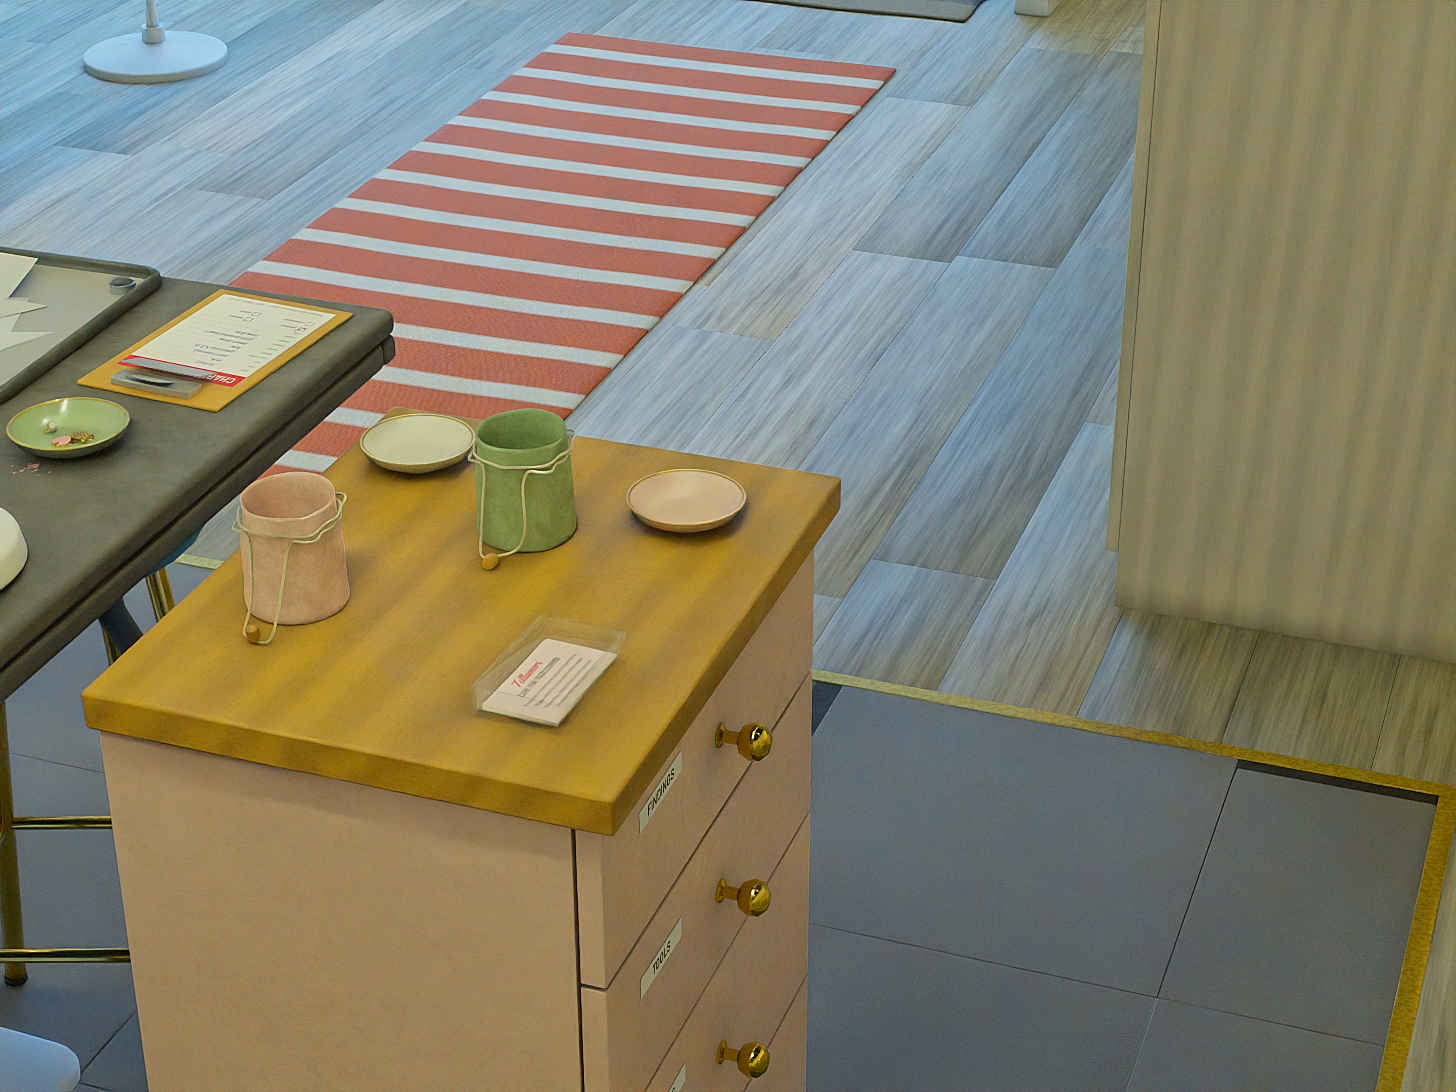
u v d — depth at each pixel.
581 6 5.861
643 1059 1.742
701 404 4.036
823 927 2.864
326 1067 1.762
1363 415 3.241
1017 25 5.731
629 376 4.127
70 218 4.729
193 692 1.660
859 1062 2.664
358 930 1.693
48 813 3.061
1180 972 2.793
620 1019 1.682
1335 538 3.329
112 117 5.210
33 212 4.755
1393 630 3.359
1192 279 3.236
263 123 5.177
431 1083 1.734
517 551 1.821
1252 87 3.101
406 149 5.044
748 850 1.902
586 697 1.654
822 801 3.079
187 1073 1.812
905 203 4.786
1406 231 3.116
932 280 4.467
